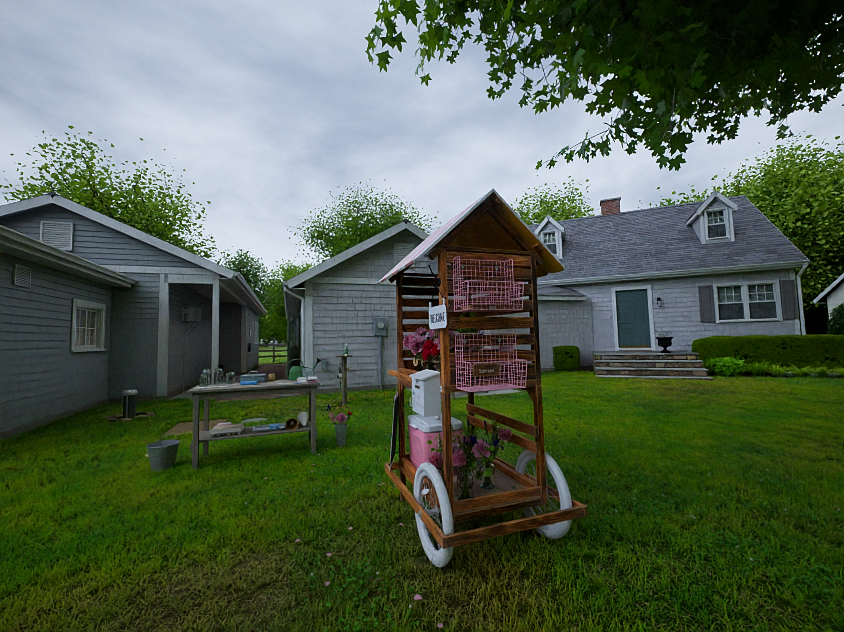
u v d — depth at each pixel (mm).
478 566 1952
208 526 2432
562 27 3059
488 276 2124
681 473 3041
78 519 2580
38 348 5501
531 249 2244
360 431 4833
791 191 27426
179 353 8976
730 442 3921
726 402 6182
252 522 2484
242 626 1579
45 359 5649
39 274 5512
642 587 1736
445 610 1640
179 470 3543
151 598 1767
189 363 9906
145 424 5635
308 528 2390
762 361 9919
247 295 11416
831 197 24693
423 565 1972
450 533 1796
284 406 6874
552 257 2228
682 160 2391
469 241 2702
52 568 2026
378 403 6859
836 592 1674
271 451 4060
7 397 4885
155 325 7985
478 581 1832
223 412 6316
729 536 2142
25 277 5175
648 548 2045
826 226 27608
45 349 5656
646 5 2443
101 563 2061
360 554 2071
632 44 2511
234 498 2850
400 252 9144
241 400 7443
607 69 2544
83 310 6840
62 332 6064
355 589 1771
